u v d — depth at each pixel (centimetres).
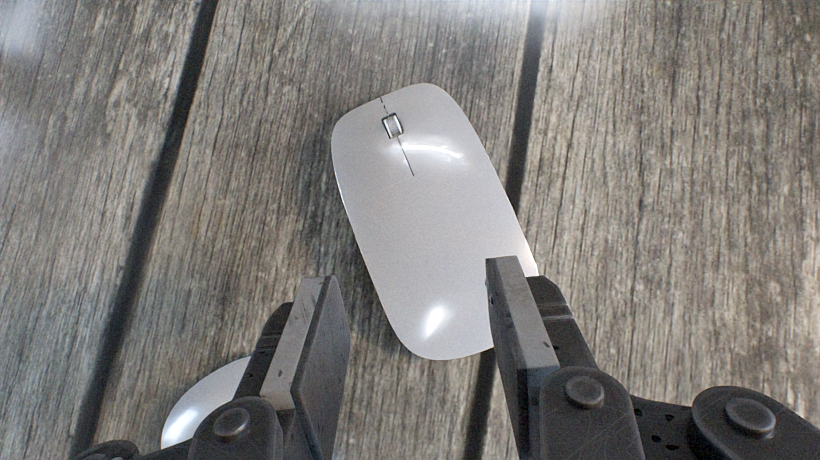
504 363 9.0
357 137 18.8
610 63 19.7
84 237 21.2
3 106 22.9
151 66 22.4
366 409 18.5
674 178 18.6
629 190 18.8
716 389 6.3
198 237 20.6
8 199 22.0
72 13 23.4
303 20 21.8
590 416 6.2
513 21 20.6
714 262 17.9
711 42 19.4
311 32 21.7
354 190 18.1
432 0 21.2
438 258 17.1
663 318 17.8
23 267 21.3
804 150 18.2
